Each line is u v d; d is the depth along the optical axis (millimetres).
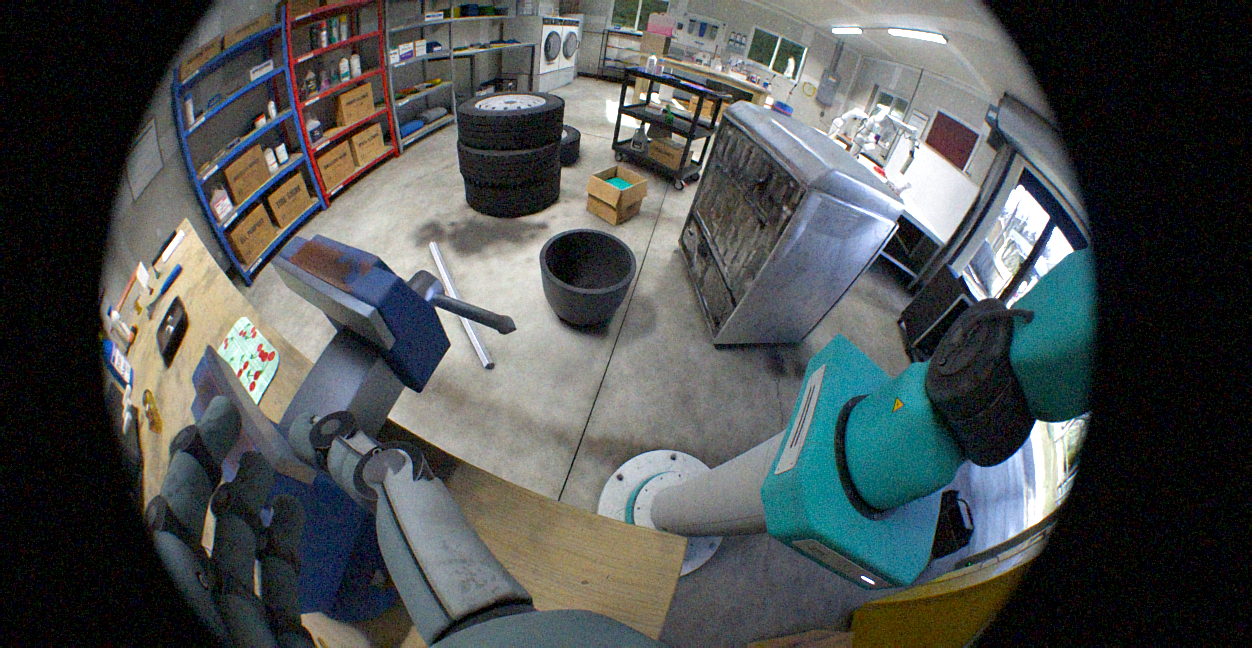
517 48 3363
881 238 899
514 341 1337
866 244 928
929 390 162
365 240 1623
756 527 400
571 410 1183
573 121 3193
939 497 199
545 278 1213
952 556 594
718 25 3789
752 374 1382
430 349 215
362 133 1870
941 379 149
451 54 2262
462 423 1083
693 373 1350
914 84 1783
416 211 1840
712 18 3713
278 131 1212
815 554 219
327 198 1773
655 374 1326
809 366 400
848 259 996
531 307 1462
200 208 736
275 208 1328
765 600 743
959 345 137
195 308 219
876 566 163
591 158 2547
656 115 2238
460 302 239
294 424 58
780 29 3377
